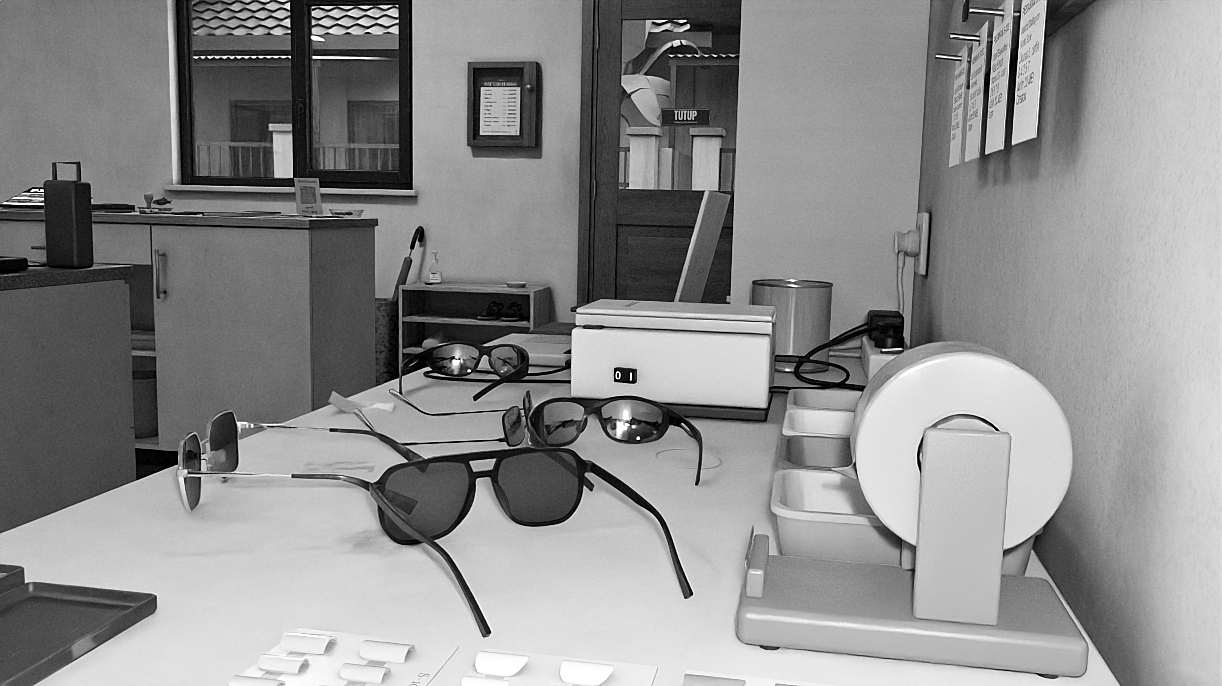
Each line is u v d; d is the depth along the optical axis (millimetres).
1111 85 545
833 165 1583
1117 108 532
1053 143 674
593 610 507
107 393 2321
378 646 446
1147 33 488
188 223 3484
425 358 1157
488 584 538
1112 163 536
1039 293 694
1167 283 444
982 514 442
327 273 3566
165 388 3596
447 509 607
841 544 546
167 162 5662
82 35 5666
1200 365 402
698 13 5029
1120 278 512
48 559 560
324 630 476
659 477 762
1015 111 666
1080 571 559
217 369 3549
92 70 5680
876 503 461
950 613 450
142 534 605
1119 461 499
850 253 1595
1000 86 727
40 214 3587
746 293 1632
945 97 1282
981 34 829
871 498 461
